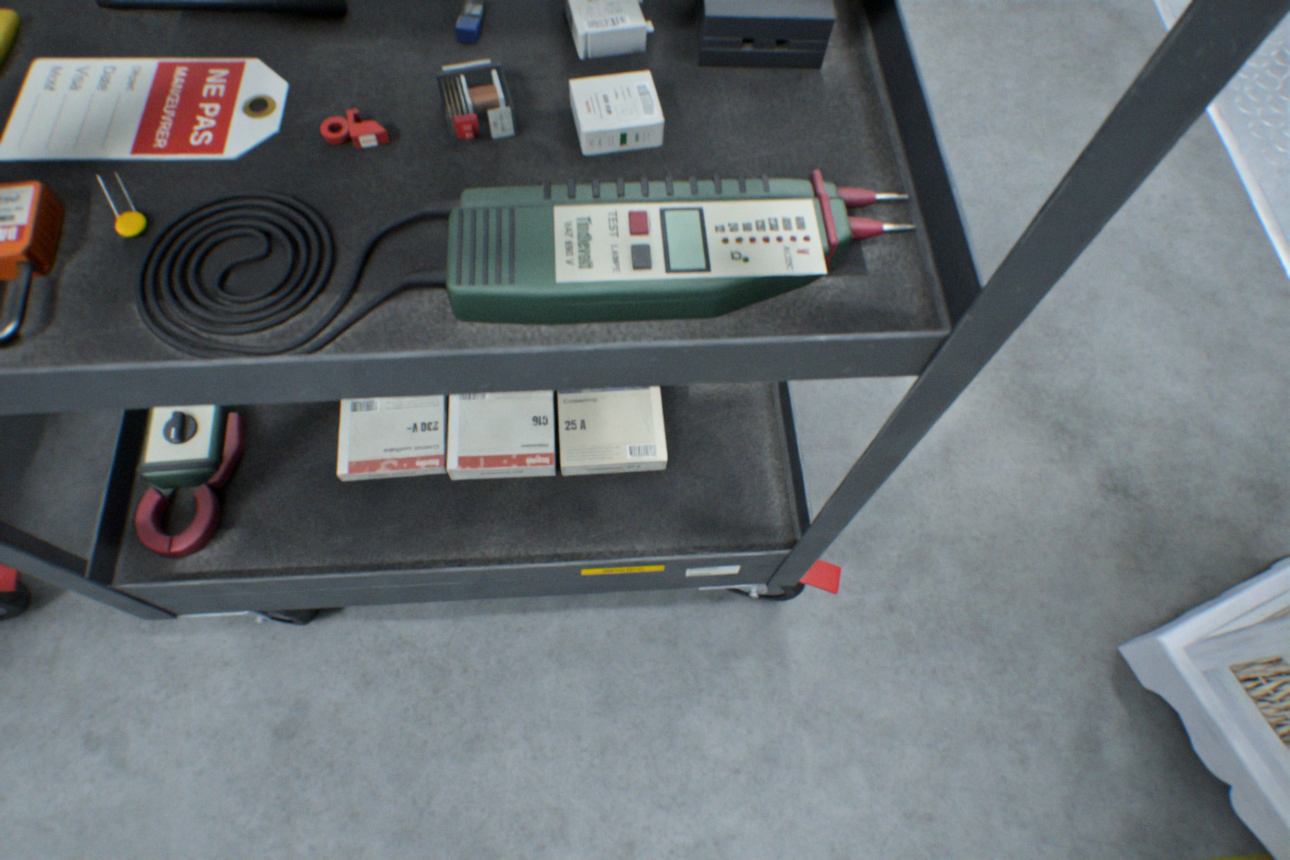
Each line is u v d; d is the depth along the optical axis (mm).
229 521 692
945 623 876
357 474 700
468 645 851
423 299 389
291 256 393
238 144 425
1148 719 840
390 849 769
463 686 834
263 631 851
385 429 718
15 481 911
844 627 871
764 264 370
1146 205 1134
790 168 431
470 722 819
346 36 463
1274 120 1209
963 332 343
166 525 688
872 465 481
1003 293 316
